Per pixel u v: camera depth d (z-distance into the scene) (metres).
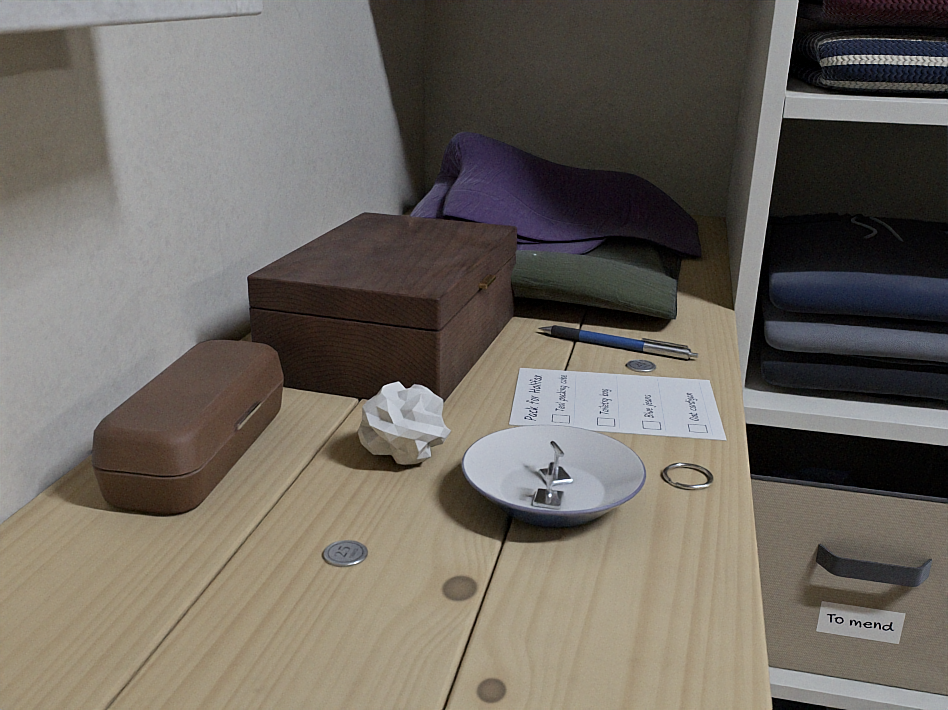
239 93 0.773
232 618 0.462
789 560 1.024
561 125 1.279
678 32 1.206
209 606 0.470
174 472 0.530
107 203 0.611
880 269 0.974
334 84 0.975
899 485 1.329
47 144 0.548
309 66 0.907
